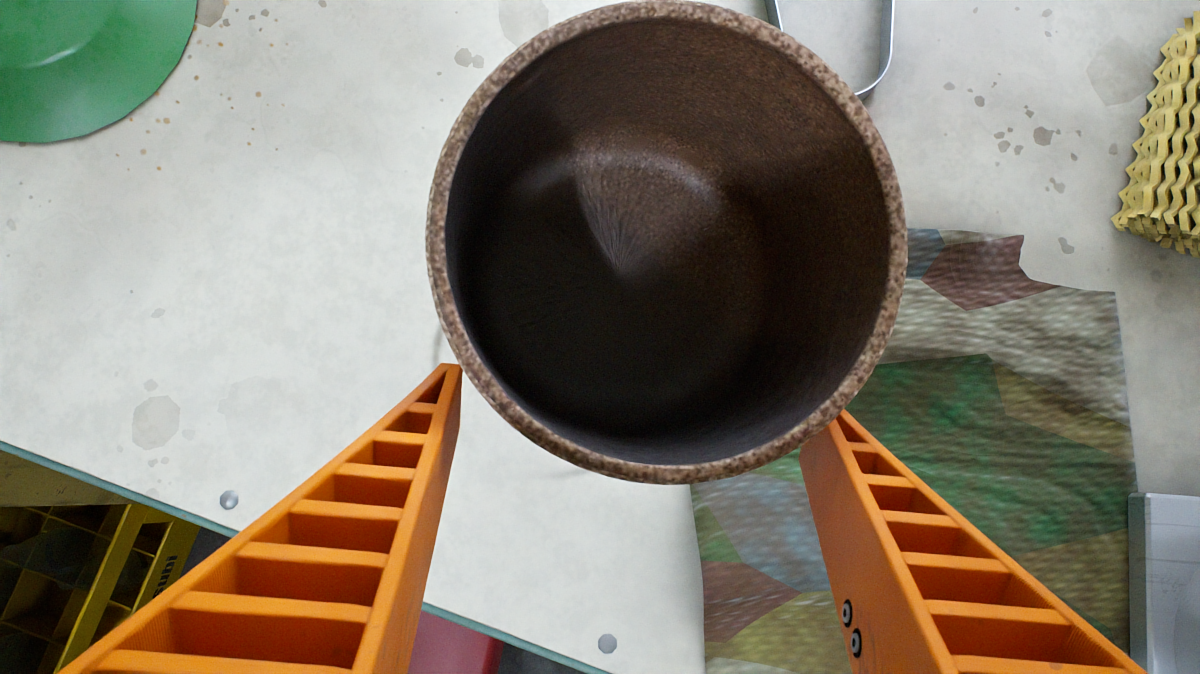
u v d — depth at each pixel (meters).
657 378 0.227
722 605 0.372
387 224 0.408
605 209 0.227
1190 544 0.373
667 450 0.179
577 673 1.261
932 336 0.391
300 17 0.422
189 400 0.395
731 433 0.180
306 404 0.395
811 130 0.178
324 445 0.393
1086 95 0.421
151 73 0.413
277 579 0.126
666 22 0.163
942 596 0.140
